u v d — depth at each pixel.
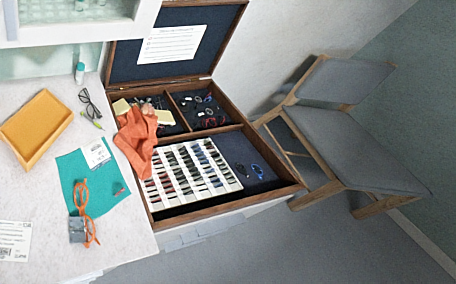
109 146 0.751
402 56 1.289
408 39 1.266
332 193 1.160
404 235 1.280
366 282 1.111
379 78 1.275
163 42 0.926
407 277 1.138
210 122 0.951
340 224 1.299
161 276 1.073
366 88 1.310
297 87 1.386
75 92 0.923
